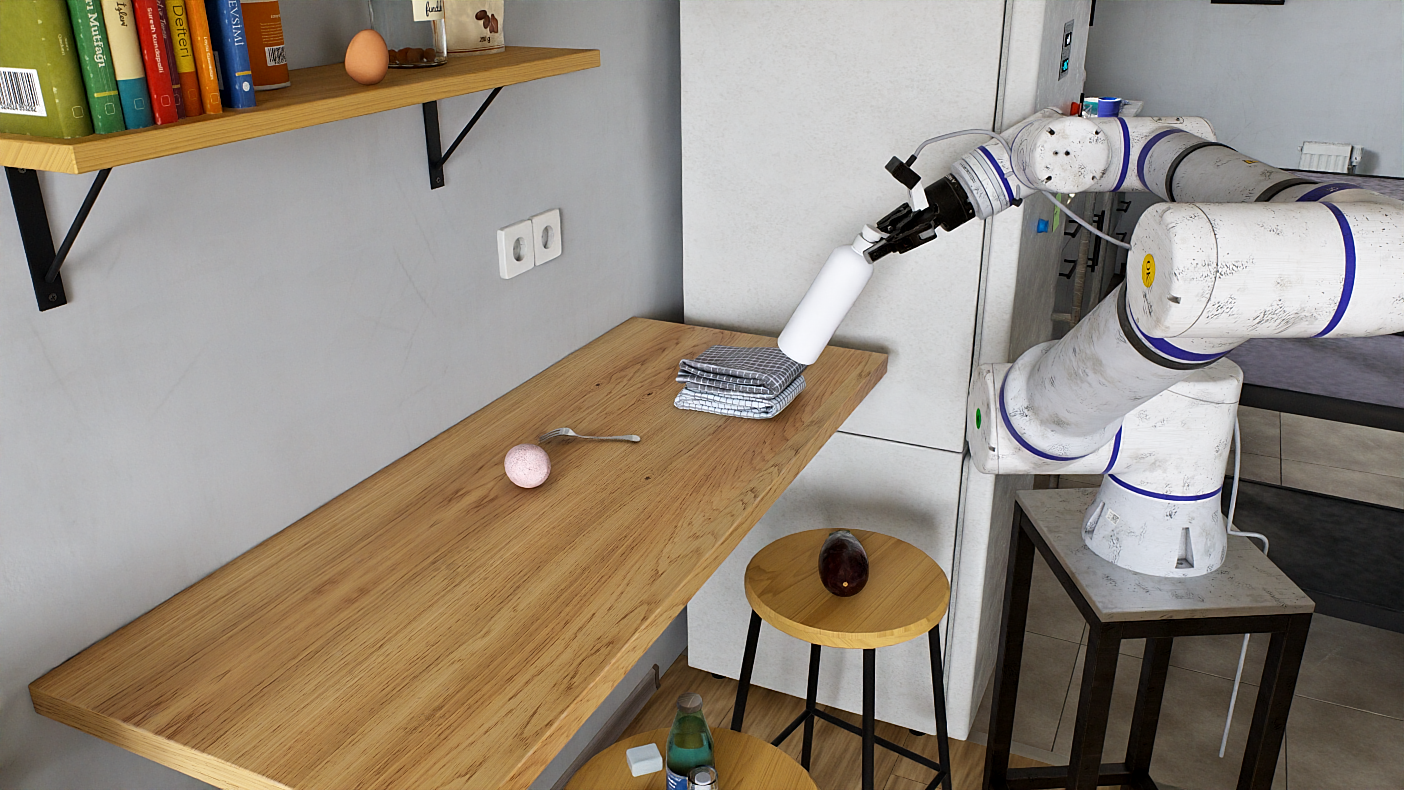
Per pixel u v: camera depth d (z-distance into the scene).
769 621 1.720
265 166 1.301
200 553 1.305
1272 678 1.559
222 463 1.313
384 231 1.504
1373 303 0.940
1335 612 2.559
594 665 1.148
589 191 1.973
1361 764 2.331
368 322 1.504
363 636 1.198
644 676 2.529
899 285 2.048
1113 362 1.158
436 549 1.366
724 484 1.521
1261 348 2.715
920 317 2.052
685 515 1.441
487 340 1.762
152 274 1.185
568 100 1.865
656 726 2.459
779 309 2.171
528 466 1.479
